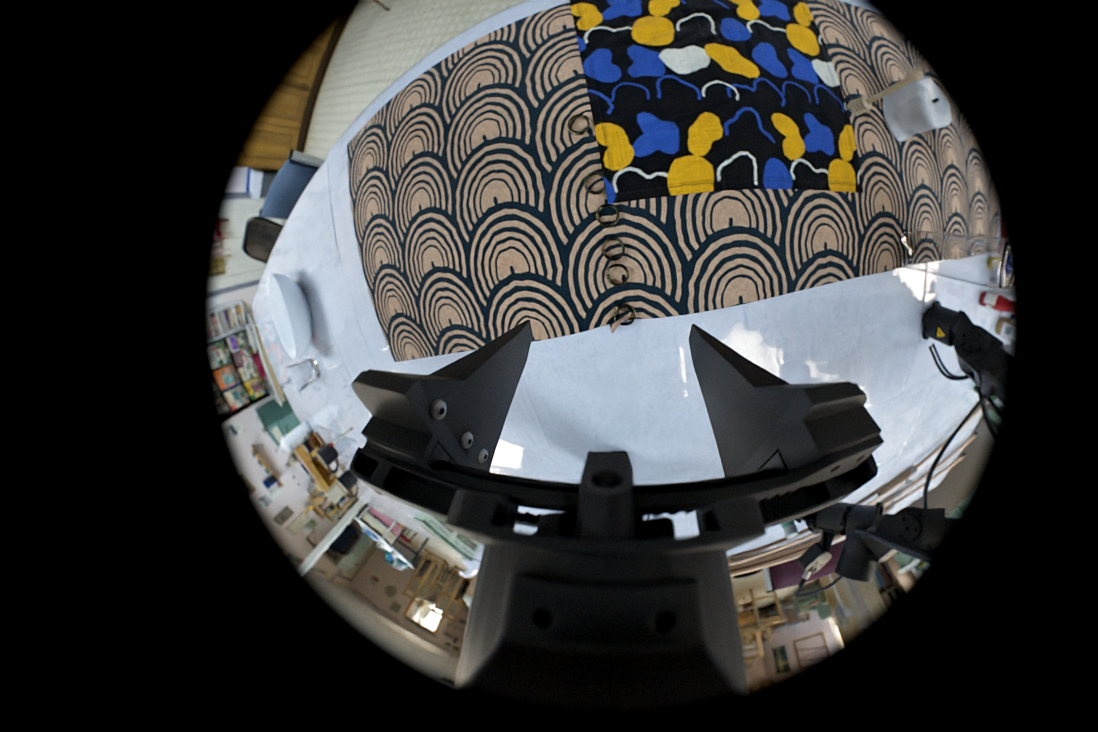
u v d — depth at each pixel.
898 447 0.304
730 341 0.279
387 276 0.305
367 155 0.245
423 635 2.109
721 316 0.271
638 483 0.371
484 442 0.083
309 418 0.651
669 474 0.354
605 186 0.234
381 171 0.253
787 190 0.215
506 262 0.277
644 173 0.230
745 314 0.267
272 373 1.224
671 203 0.238
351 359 0.394
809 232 0.224
